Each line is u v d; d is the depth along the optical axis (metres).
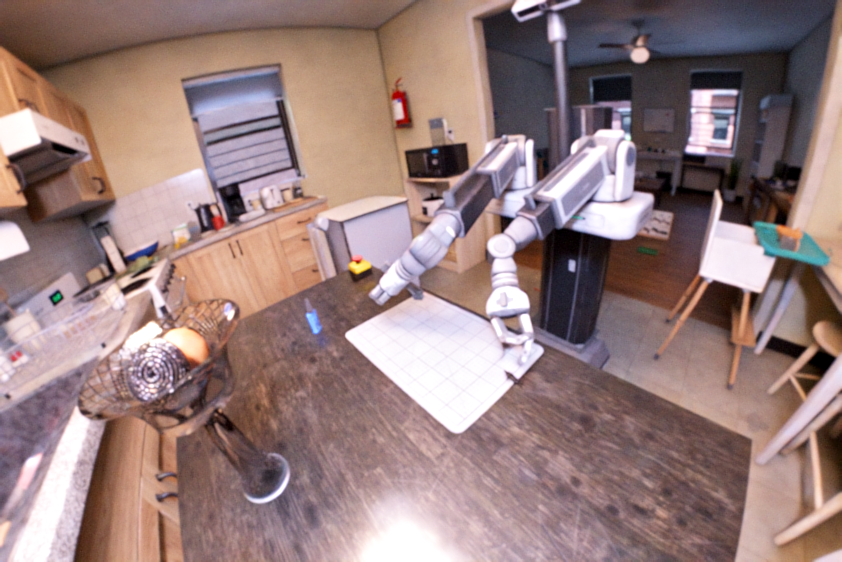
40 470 0.236
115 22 1.004
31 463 0.372
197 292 1.752
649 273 2.025
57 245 1.080
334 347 0.761
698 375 1.097
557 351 0.601
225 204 2.095
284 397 0.616
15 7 0.529
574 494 0.333
